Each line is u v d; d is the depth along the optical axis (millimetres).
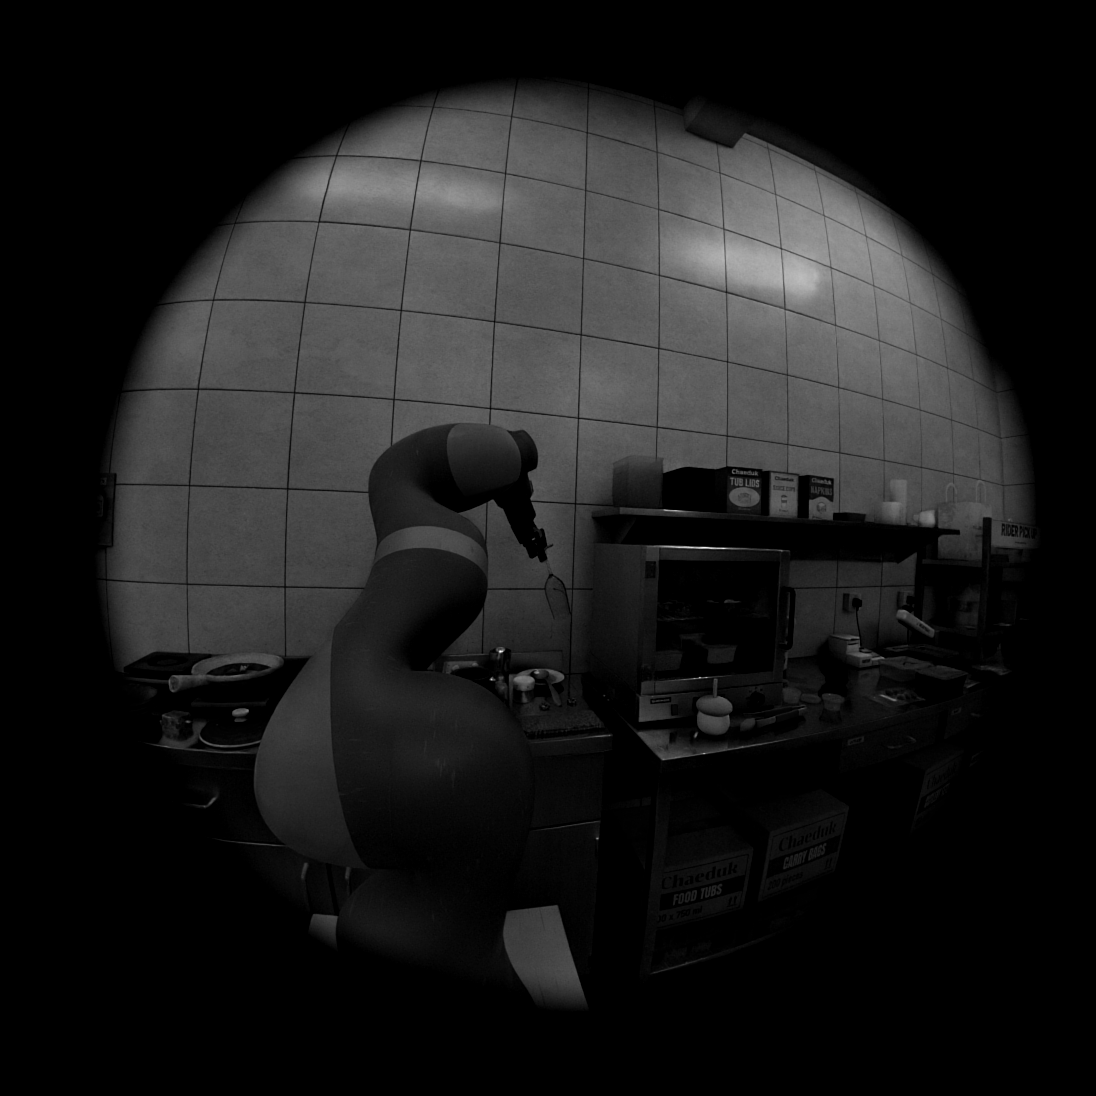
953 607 1845
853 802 1617
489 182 1353
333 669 342
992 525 1627
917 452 1925
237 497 1174
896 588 1890
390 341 1285
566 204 1429
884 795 1486
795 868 1196
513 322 1388
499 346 1377
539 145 1397
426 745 304
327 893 803
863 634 1832
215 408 1149
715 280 1596
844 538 1786
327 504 1246
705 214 1585
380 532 498
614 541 1460
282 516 1211
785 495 1475
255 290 1166
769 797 1339
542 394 1418
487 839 309
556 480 1436
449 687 355
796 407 1706
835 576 1775
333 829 274
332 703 317
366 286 1259
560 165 1420
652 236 1522
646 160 1514
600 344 1471
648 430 1524
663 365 1537
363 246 1251
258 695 989
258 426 1186
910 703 1165
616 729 1509
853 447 1798
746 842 1165
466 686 370
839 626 1788
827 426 1754
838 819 1243
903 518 1736
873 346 1839
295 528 1222
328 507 1247
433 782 293
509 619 1400
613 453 1489
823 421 1747
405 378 1300
